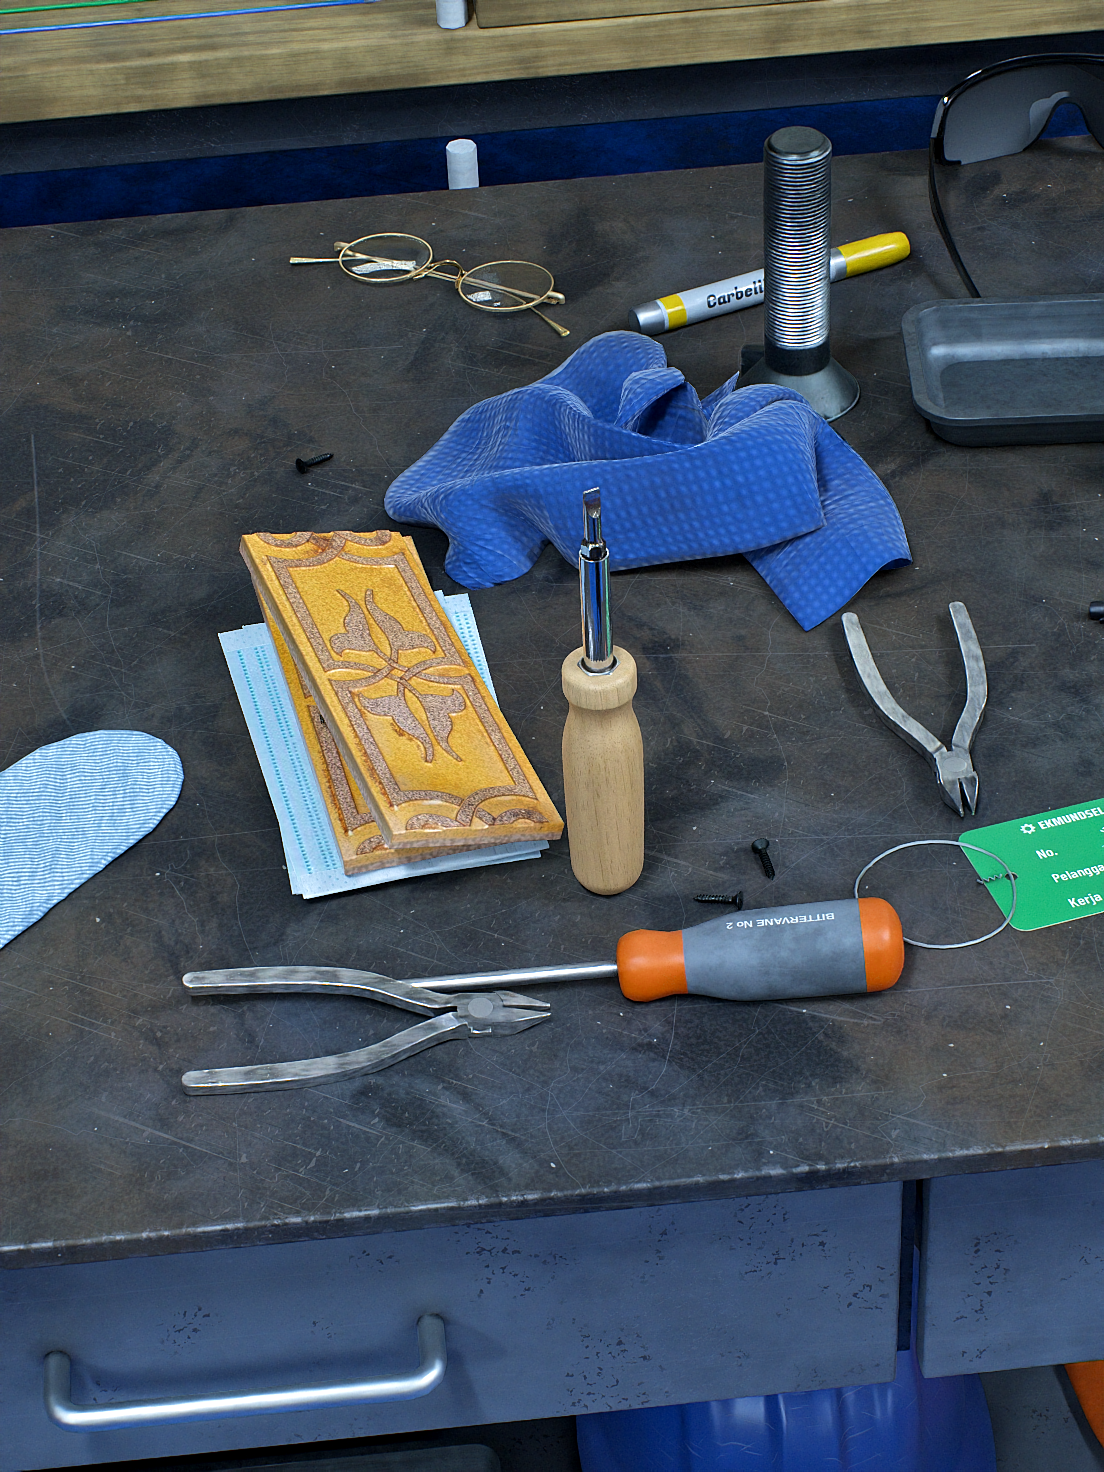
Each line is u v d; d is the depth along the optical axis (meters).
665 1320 1.271
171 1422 1.229
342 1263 1.235
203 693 1.388
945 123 1.669
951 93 1.664
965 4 1.723
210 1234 1.155
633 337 1.545
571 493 1.422
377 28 1.715
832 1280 1.266
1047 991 1.227
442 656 1.353
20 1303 1.232
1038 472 1.485
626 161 3.332
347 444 1.526
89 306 1.630
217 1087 1.201
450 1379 1.281
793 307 1.495
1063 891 1.268
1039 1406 1.837
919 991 1.230
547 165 3.333
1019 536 1.448
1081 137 1.716
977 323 1.553
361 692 1.320
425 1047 1.215
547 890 1.283
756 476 1.414
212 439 1.535
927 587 1.422
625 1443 1.769
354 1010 1.236
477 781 1.289
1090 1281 1.280
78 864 1.302
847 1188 1.235
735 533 1.421
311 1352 1.264
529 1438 1.836
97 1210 1.163
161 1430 1.283
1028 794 1.314
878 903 1.221
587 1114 1.189
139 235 1.681
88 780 1.342
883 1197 1.240
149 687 1.392
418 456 1.516
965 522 1.458
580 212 1.679
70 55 1.707
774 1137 1.176
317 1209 1.159
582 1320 1.267
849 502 1.438
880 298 1.604
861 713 1.358
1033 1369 1.857
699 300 1.584
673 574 1.438
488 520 1.439
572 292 1.620
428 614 1.374
